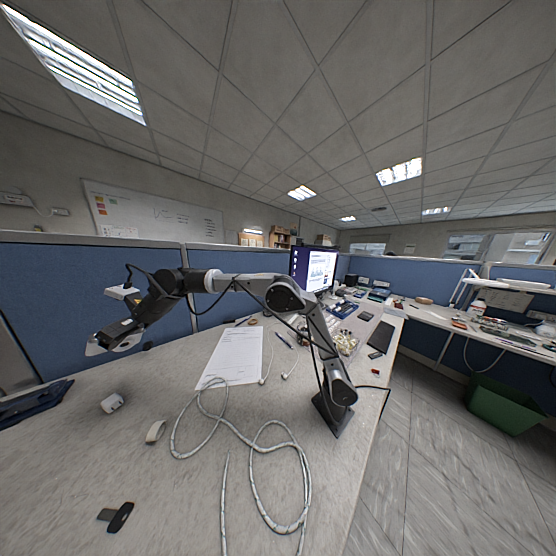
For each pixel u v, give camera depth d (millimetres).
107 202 1936
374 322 780
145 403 323
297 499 210
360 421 313
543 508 561
